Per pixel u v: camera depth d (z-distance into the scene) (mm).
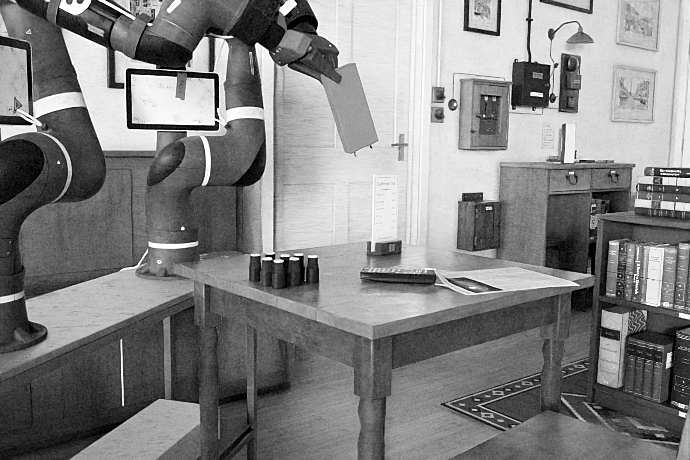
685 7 5322
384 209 1812
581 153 4744
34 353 1193
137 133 2809
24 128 2542
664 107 5369
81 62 2641
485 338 1400
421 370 3129
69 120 1347
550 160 4077
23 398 2191
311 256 1434
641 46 5038
